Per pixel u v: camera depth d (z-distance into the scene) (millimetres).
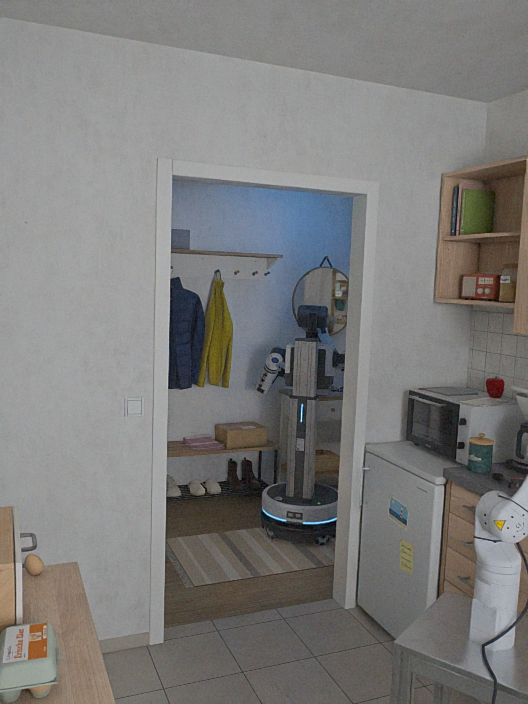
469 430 2689
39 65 2383
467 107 3128
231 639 2886
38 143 2414
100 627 2736
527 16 2147
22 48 2354
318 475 4661
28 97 2382
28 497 2557
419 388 3086
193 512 4438
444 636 1427
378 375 3118
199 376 4543
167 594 3275
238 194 4564
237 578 3470
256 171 2739
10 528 1409
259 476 4855
